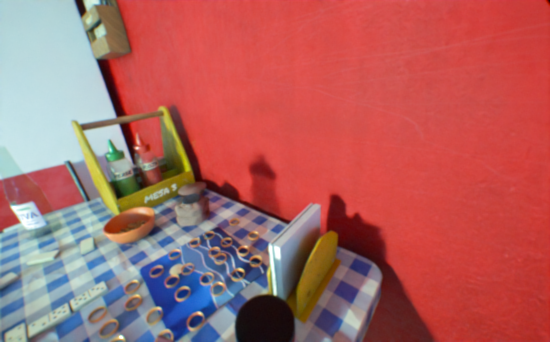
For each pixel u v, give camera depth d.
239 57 0.443
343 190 0.395
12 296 0.378
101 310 0.341
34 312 0.347
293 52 0.362
